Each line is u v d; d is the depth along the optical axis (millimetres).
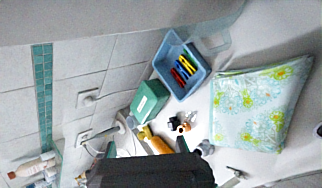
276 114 454
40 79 573
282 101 439
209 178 169
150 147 992
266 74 440
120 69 734
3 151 793
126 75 788
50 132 856
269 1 447
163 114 788
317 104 441
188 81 639
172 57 651
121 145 1134
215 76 537
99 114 950
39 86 594
